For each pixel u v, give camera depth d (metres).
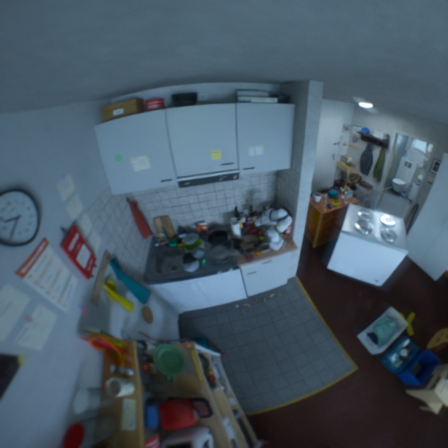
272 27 0.281
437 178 1.803
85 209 0.529
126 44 0.185
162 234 1.497
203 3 0.151
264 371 0.975
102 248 0.618
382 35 0.230
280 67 0.708
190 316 1.447
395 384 0.543
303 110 1.174
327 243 2.791
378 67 0.471
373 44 0.292
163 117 0.889
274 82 1.275
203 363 0.721
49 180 0.231
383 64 0.422
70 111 0.348
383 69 0.477
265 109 1.174
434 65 0.260
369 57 0.394
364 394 0.561
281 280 1.873
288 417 0.422
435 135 2.086
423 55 0.239
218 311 1.595
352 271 2.020
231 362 1.027
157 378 0.320
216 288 1.431
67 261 0.259
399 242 1.631
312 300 1.832
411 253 2.269
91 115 0.581
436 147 2.113
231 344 1.235
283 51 0.461
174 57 0.406
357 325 1.451
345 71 0.647
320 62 0.560
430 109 1.107
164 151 0.987
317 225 2.475
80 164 0.509
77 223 0.427
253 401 0.598
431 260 1.878
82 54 0.099
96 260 0.514
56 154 0.281
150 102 0.884
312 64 0.607
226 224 1.871
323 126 3.609
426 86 0.488
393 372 0.698
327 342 1.298
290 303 1.793
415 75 0.414
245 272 1.499
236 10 0.195
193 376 0.452
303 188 1.453
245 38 0.343
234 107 1.074
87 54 0.114
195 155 1.104
